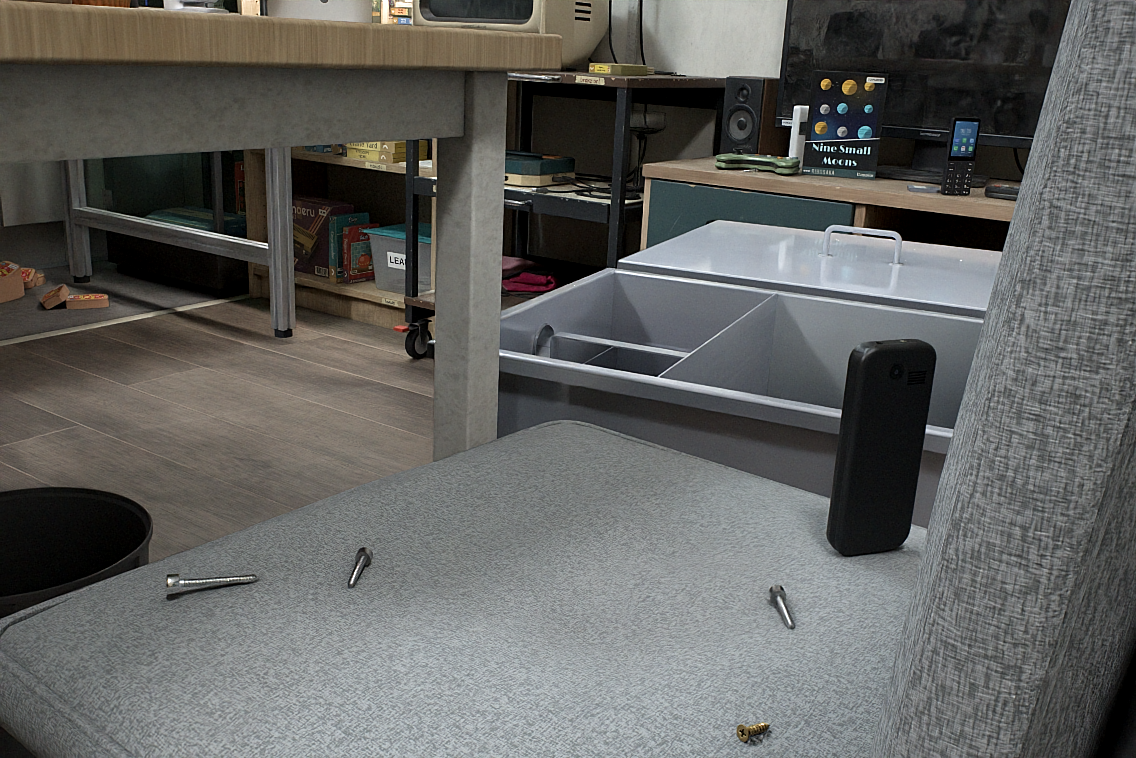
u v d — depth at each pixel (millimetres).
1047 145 193
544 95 2683
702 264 1385
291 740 425
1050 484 190
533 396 968
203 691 455
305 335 2728
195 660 474
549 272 2606
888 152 2268
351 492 660
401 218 3069
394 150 2682
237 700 448
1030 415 190
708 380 1052
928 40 2007
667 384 895
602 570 594
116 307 2907
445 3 2295
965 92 1989
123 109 588
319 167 3176
